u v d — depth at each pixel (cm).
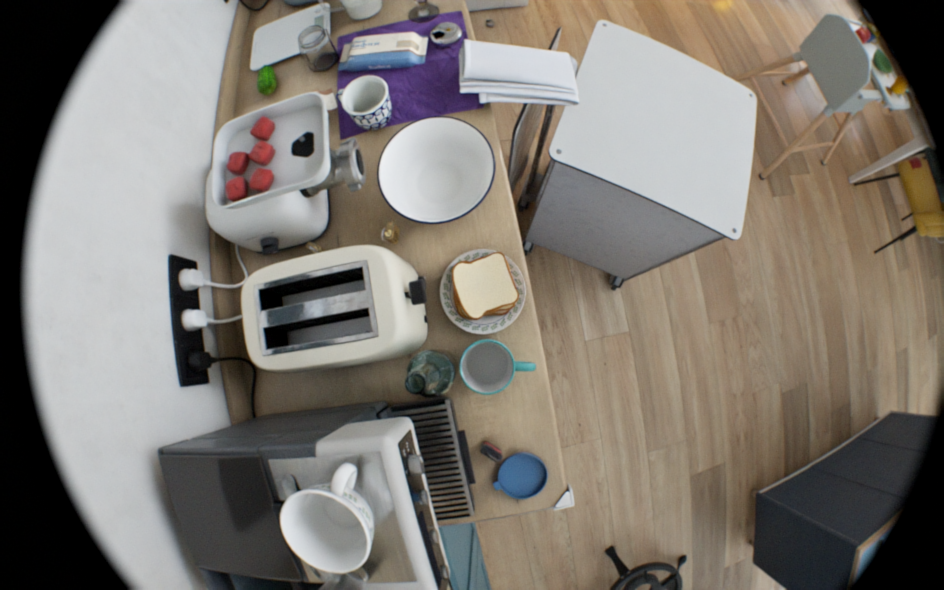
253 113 50.0
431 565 38.0
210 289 67.2
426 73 78.3
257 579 53.7
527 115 91.6
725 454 156.0
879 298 164.1
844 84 103.0
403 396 71.2
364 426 45.1
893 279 165.5
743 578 147.3
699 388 159.5
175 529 39.7
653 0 182.9
